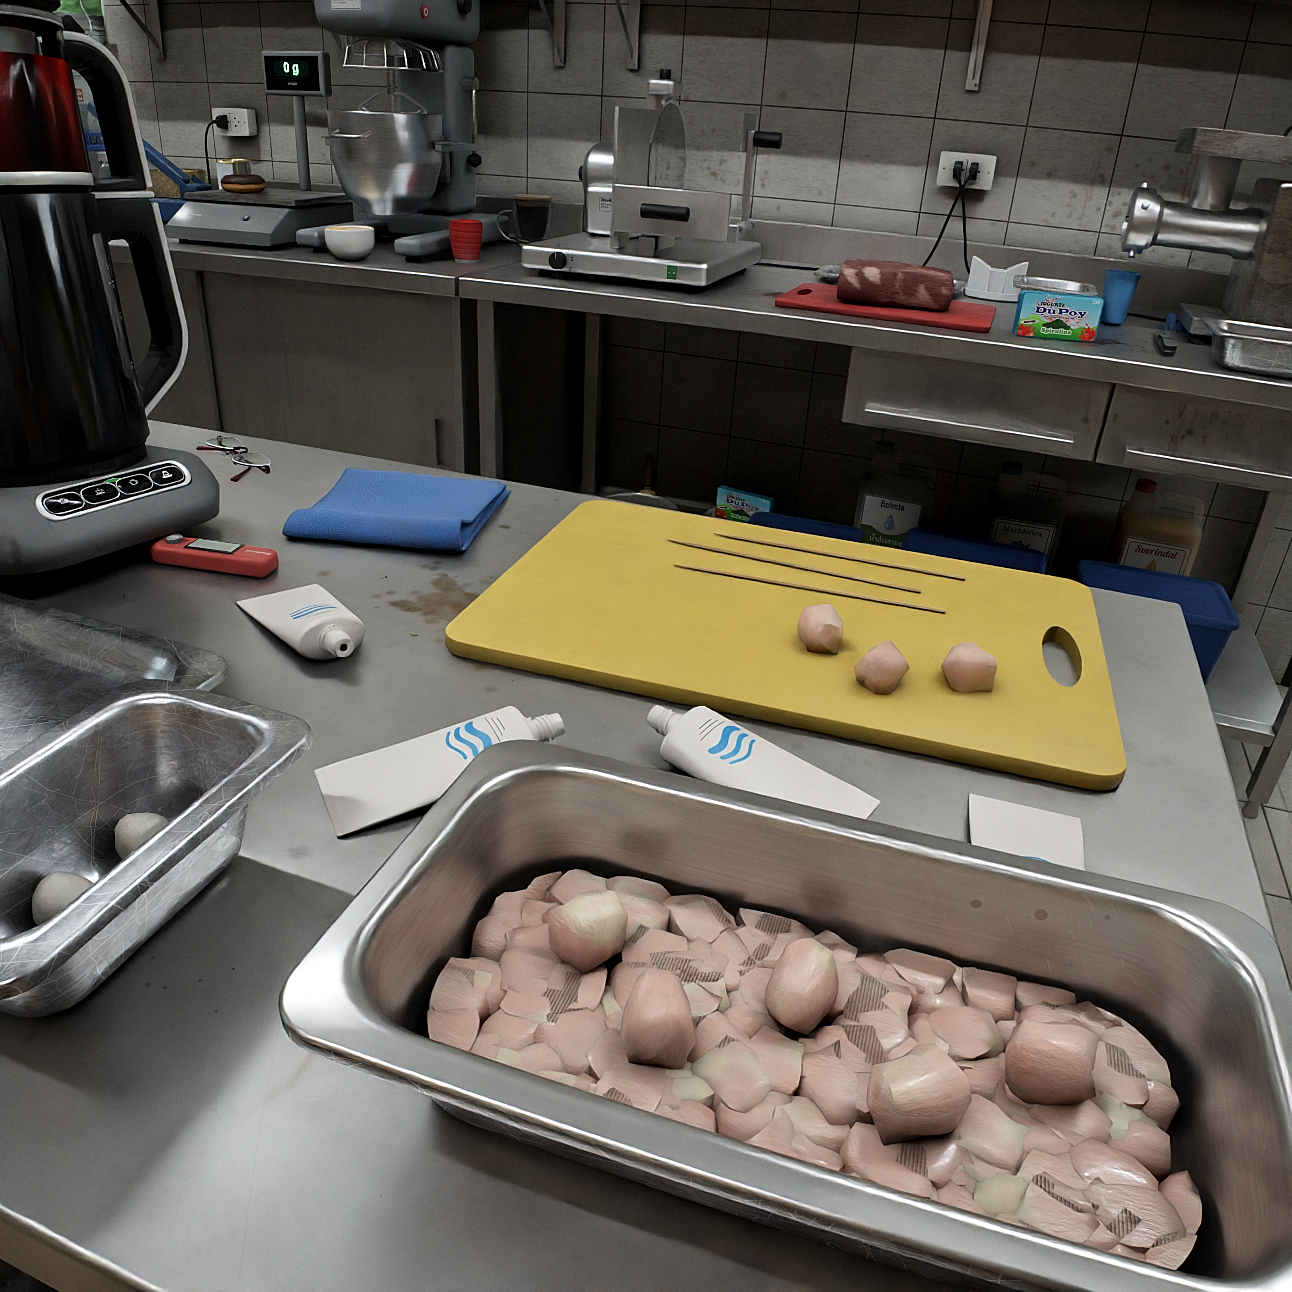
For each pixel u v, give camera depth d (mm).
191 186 2455
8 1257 316
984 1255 246
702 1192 304
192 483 747
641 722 575
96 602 667
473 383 2131
